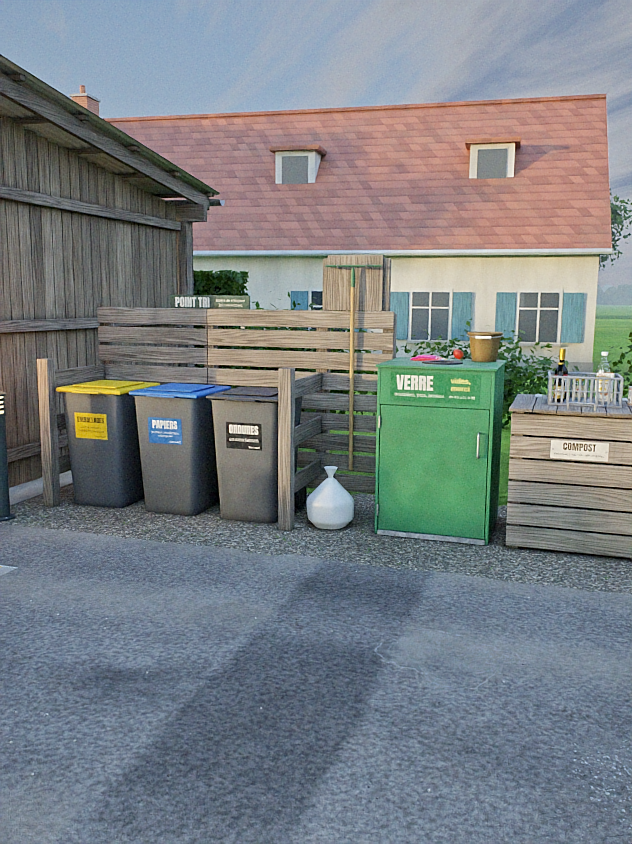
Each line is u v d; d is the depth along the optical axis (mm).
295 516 5154
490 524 4679
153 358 5745
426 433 4598
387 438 4674
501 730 2622
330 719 2677
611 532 4342
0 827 2131
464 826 2147
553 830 2137
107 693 2840
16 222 5522
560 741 2563
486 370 4426
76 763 2418
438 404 4552
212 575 4046
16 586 3875
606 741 2568
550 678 2986
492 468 4598
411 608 3640
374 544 4582
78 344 6288
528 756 2477
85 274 6327
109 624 3434
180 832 2112
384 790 2297
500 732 2610
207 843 2071
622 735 2605
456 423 4536
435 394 4547
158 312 5680
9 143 5416
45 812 2191
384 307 5194
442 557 4364
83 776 2353
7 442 5555
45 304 5870
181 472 5102
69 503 5429
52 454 5287
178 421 5034
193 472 5085
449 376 4508
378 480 4731
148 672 2999
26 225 5623
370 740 2553
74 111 5744
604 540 4360
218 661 3093
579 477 4352
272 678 2959
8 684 2903
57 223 5954
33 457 5835
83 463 5320
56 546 4496
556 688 2910
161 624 3437
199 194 7667
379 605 3672
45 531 4780
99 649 3191
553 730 2627
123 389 5177
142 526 4899
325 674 2995
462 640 3306
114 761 2429
